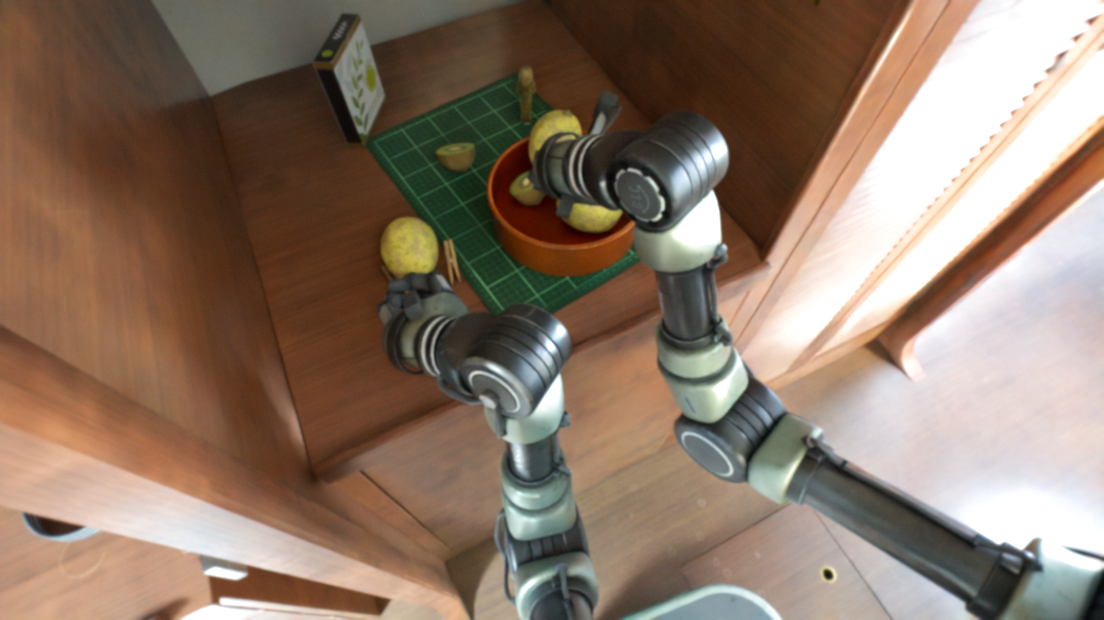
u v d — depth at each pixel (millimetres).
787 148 652
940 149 733
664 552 1401
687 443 646
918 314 1519
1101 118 939
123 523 322
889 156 672
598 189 464
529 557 643
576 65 991
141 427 305
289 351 701
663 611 1108
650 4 784
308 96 957
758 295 854
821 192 657
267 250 785
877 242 921
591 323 715
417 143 890
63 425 246
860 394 1613
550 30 1047
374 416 654
